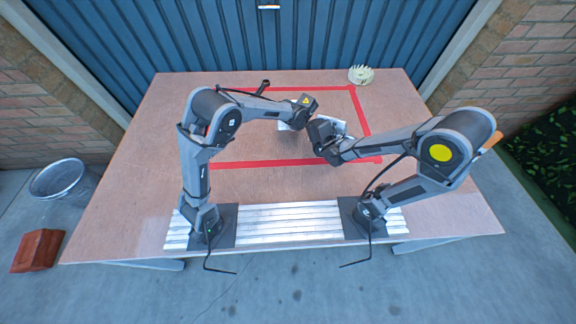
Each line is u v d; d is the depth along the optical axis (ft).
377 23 3.541
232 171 2.473
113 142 4.448
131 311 3.488
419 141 0.929
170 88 3.312
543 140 4.789
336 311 3.555
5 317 3.404
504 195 4.883
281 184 2.390
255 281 3.777
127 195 2.269
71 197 4.029
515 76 3.836
